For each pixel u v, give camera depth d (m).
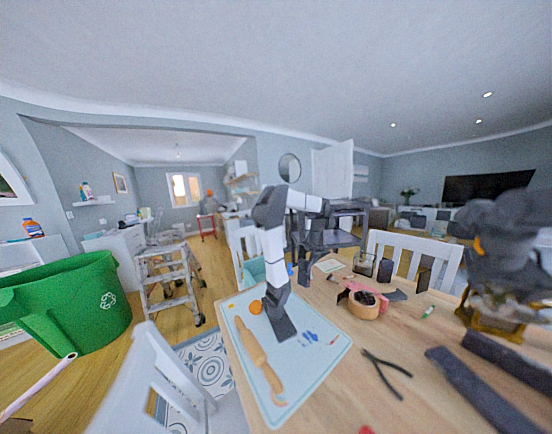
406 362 0.286
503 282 0.221
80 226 1.386
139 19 0.651
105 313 0.980
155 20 0.664
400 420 0.201
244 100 1.581
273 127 2.350
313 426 0.209
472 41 0.885
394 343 0.336
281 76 1.253
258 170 2.417
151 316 1.068
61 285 0.757
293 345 0.369
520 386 0.226
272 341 0.385
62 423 0.600
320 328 0.412
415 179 4.293
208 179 4.498
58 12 0.626
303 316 0.463
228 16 0.700
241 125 2.088
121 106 1.280
